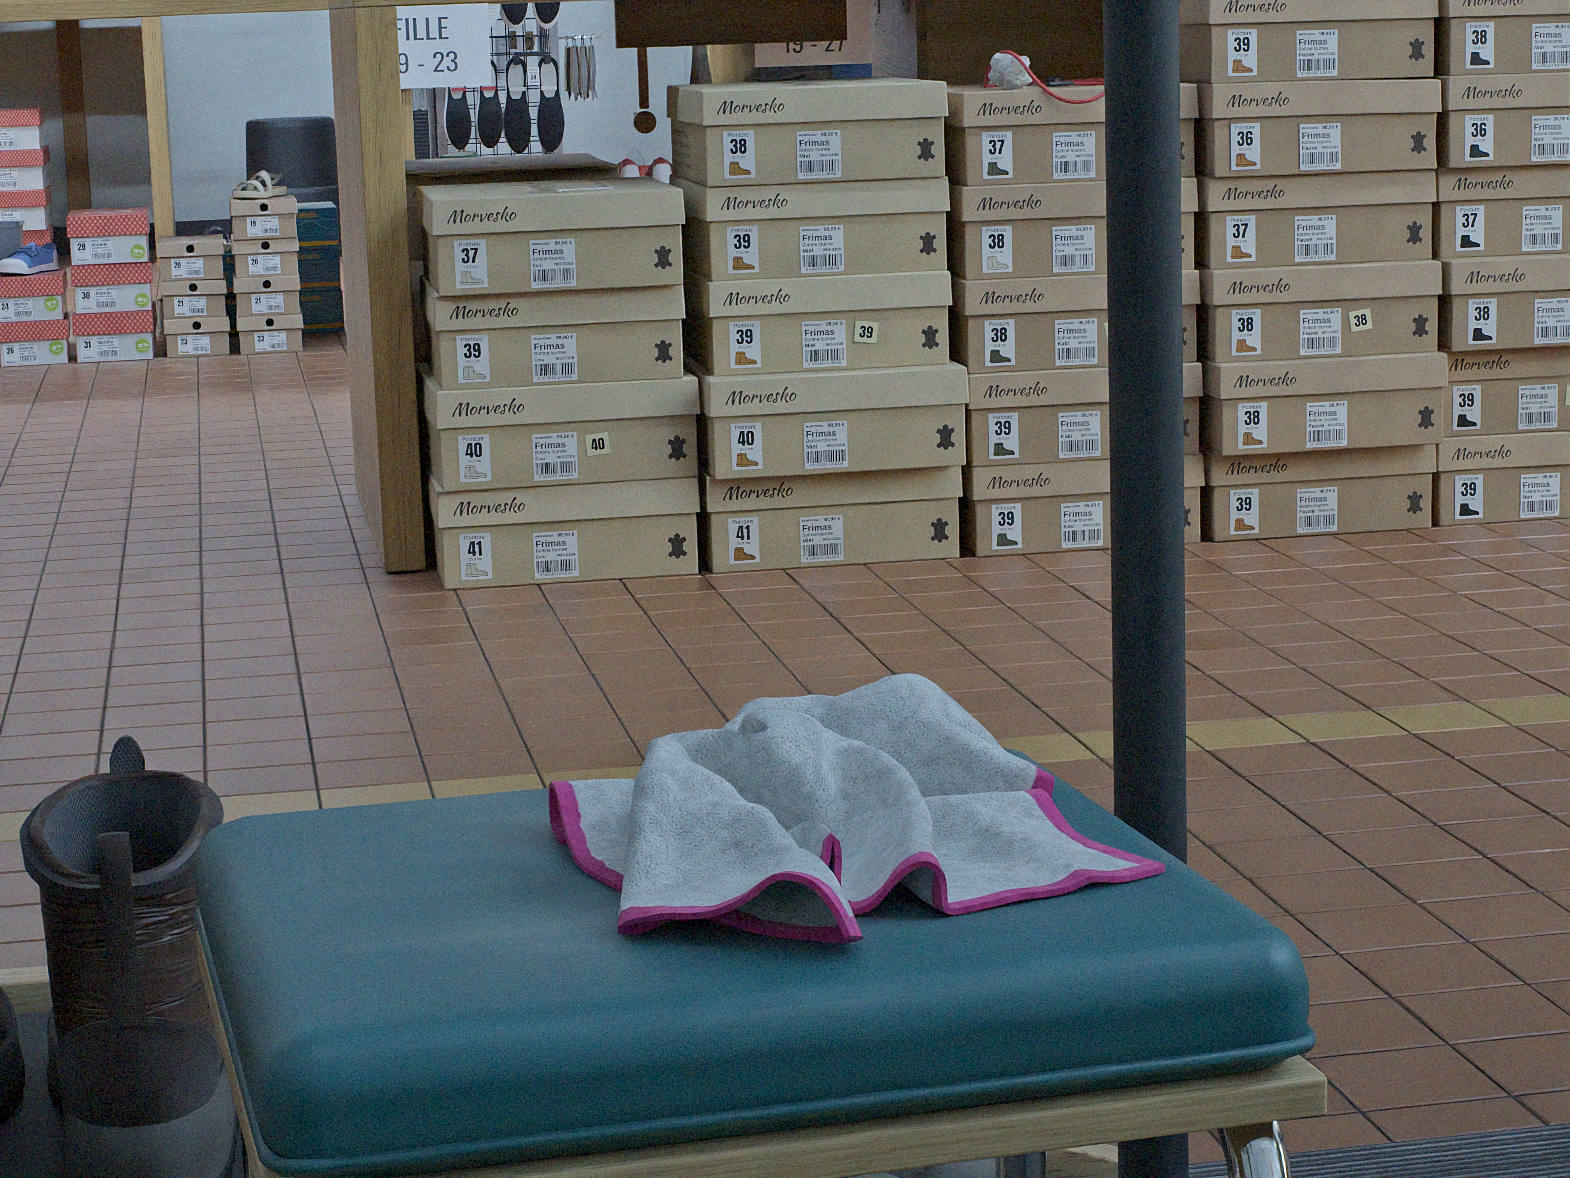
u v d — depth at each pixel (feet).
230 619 12.729
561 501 13.222
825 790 3.598
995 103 13.269
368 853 3.697
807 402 13.183
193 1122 4.708
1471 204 13.739
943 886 3.354
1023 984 3.208
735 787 3.603
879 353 13.336
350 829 3.808
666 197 12.979
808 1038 3.145
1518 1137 6.604
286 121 31.095
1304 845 8.903
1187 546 13.689
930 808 3.647
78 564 14.127
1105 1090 3.277
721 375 13.237
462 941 3.337
